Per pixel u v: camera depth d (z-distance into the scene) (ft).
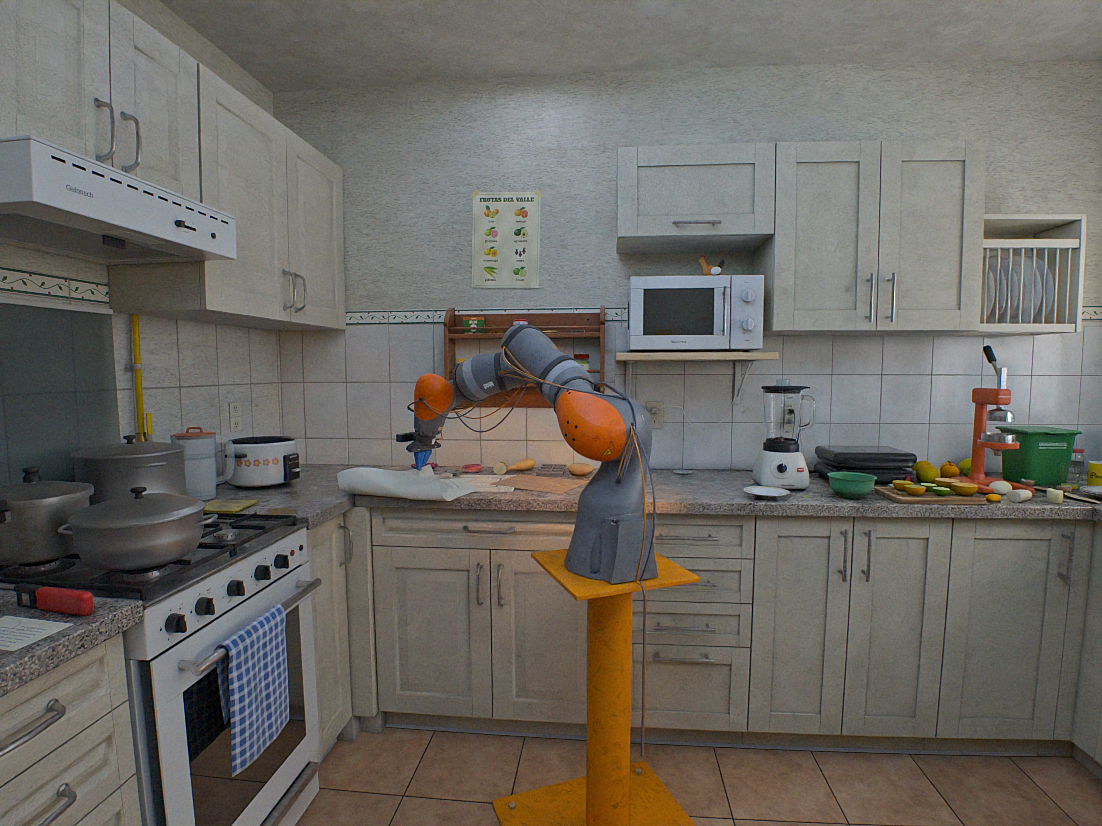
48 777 2.892
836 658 6.105
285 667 4.581
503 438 8.215
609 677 4.817
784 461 6.542
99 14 4.084
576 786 5.854
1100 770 5.748
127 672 3.494
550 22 6.541
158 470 4.779
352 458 8.466
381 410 8.361
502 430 8.207
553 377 5.143
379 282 8.221
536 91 7.785
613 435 4.503
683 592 6.213
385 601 6.564
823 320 6.626
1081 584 5.792
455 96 7.898
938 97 7.279
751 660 6.199
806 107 7.456
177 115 4.940
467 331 7.929
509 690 6.504
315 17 6.374
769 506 5.923
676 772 6.109
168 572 4.075
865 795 5.695
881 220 6.470
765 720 6.239
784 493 6.115
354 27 6.589
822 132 7.463
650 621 6.302
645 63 7.447
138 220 4.099
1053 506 5.652
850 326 6.601
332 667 6.120
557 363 5.202
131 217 4.035
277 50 7.035
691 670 6.301
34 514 3.818
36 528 3.830
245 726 4.032
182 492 5.050
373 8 6.236
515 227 7.953
